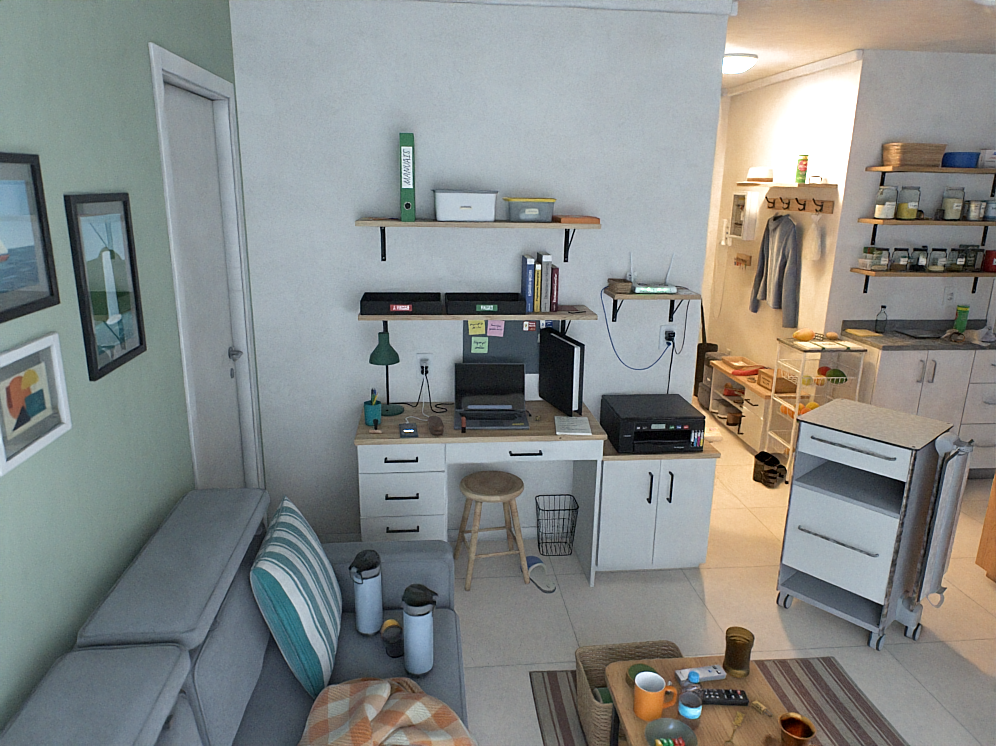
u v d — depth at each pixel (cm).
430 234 313.8
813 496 282.6
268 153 297.8
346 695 167.5
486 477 322.9
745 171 548.8
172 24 217.4
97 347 164.2
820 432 276.1
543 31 296.4
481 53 296.2
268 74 289.8
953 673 264.6
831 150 432.7
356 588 204.7
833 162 430.7
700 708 176.1
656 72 305.6
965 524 383.1
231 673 160.7
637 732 178.1
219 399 281.2
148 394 195.6
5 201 128.6
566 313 306.9
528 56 298.4
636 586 318.2
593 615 296.2
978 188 428.9
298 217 306.0
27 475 136.0
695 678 174.4
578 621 292.0
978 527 379.9
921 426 273.4
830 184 425.7
